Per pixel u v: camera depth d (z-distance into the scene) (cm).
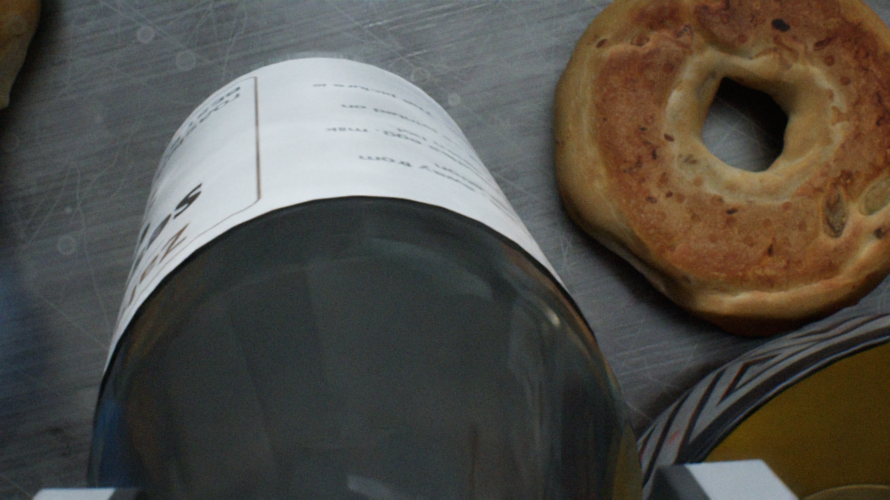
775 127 33.8
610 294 33.3
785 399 31.5
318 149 15.3
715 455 31.5
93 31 35.4
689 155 31.0
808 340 27.2
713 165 31.0
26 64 35.4
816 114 31.1
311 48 35.0
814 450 31.8
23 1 33.8
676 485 8.5
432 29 34.8
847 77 31.1
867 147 30.8
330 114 17.0
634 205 30.8
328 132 16.1
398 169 14.6
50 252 34.4
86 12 35.5
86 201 34.6
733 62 31.6
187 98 34.9
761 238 30.6
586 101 31.5
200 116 20.0
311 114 17.1
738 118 33.9
